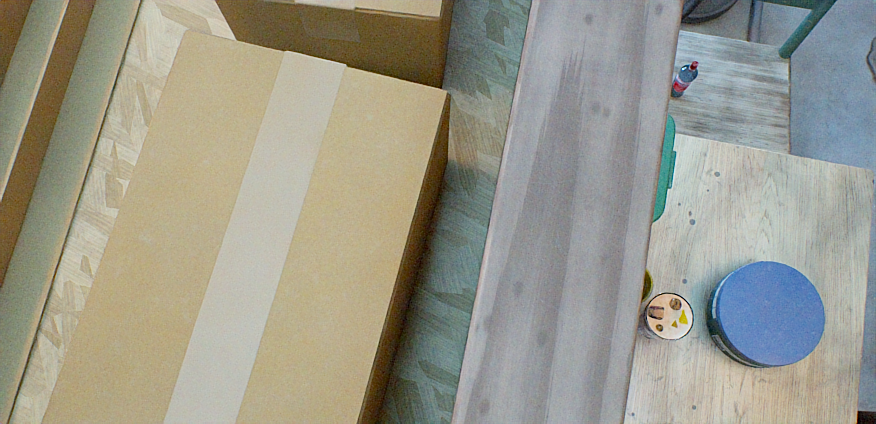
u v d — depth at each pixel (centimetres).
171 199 53.2
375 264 52.1
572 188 31.5
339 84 55.1
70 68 71.8
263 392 50.1
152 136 54.3
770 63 191.5
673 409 143.9
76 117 71.2
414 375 66.1
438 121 54.5
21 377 65.8
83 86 72.0
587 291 30.5
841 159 233.8
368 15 59.3
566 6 33.4
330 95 54.9
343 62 68.3
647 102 32.4
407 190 53.3
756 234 151.7
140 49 73.3
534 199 31.4
